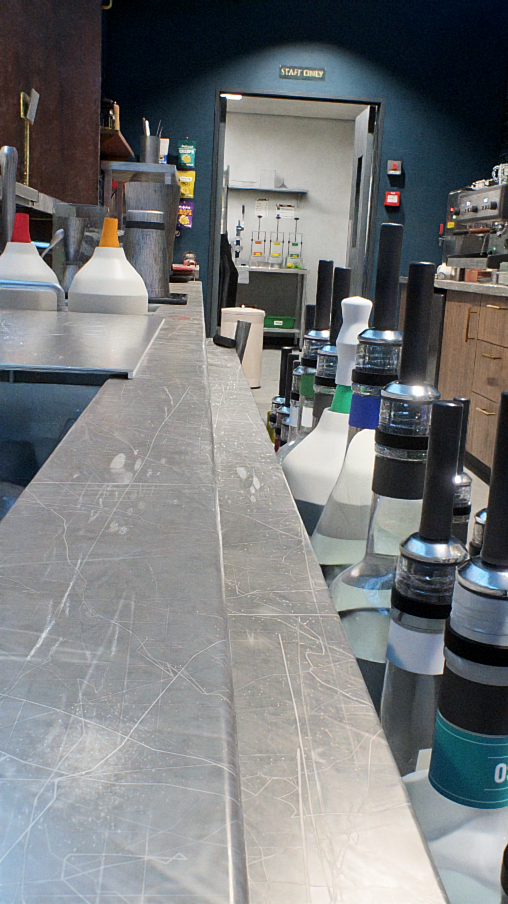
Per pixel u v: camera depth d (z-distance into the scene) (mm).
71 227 1341
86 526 239
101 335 718
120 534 233
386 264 483
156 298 1340
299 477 571
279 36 5627
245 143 10061
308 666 265
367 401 492
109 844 110
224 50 5624
